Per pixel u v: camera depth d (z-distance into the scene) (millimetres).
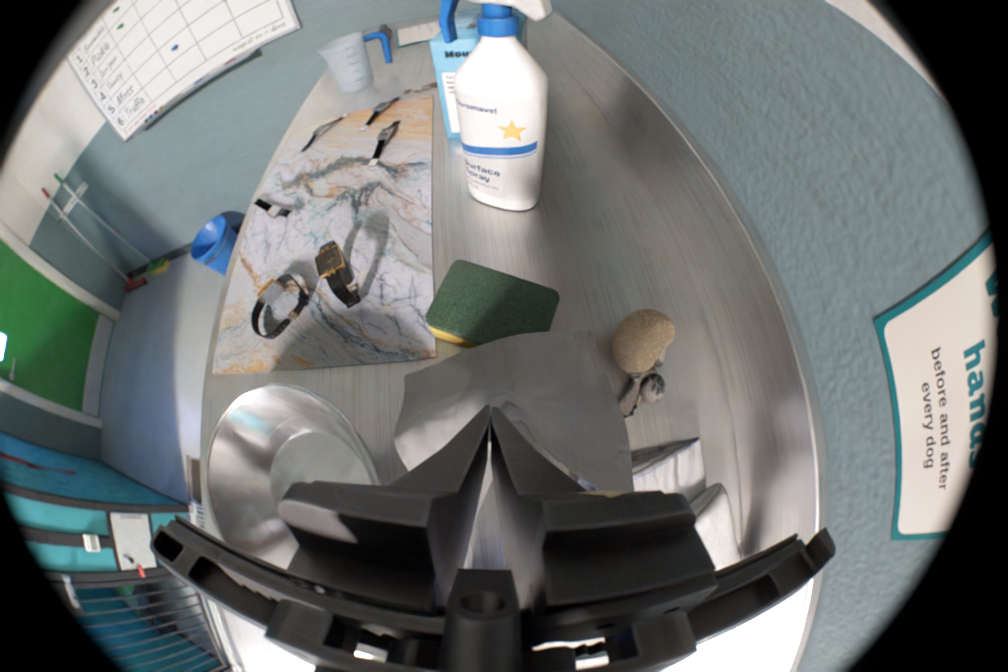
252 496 204
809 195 129
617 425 167
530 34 591
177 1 295
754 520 167
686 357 255
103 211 940
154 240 1384
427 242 319
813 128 103
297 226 347
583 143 377
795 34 73
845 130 77
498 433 95
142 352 1318
